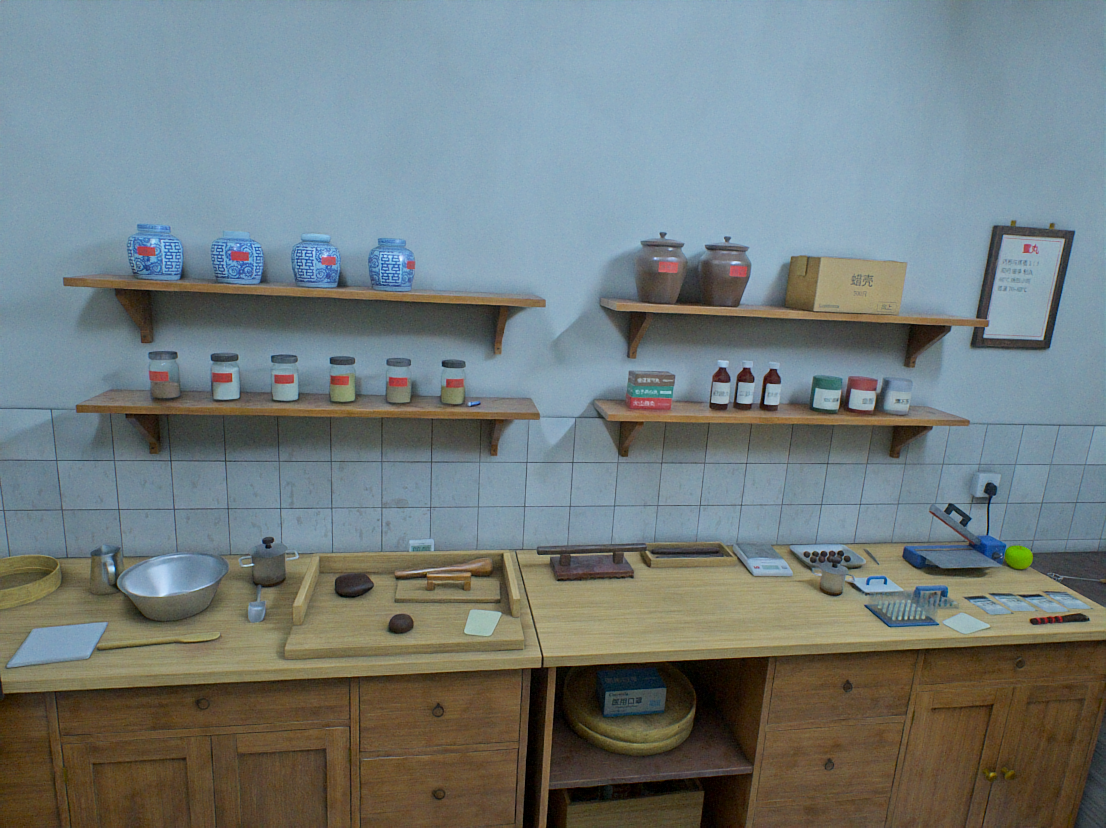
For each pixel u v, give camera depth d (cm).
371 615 176.5
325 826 173.6
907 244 226.6
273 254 194.9
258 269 183.6
